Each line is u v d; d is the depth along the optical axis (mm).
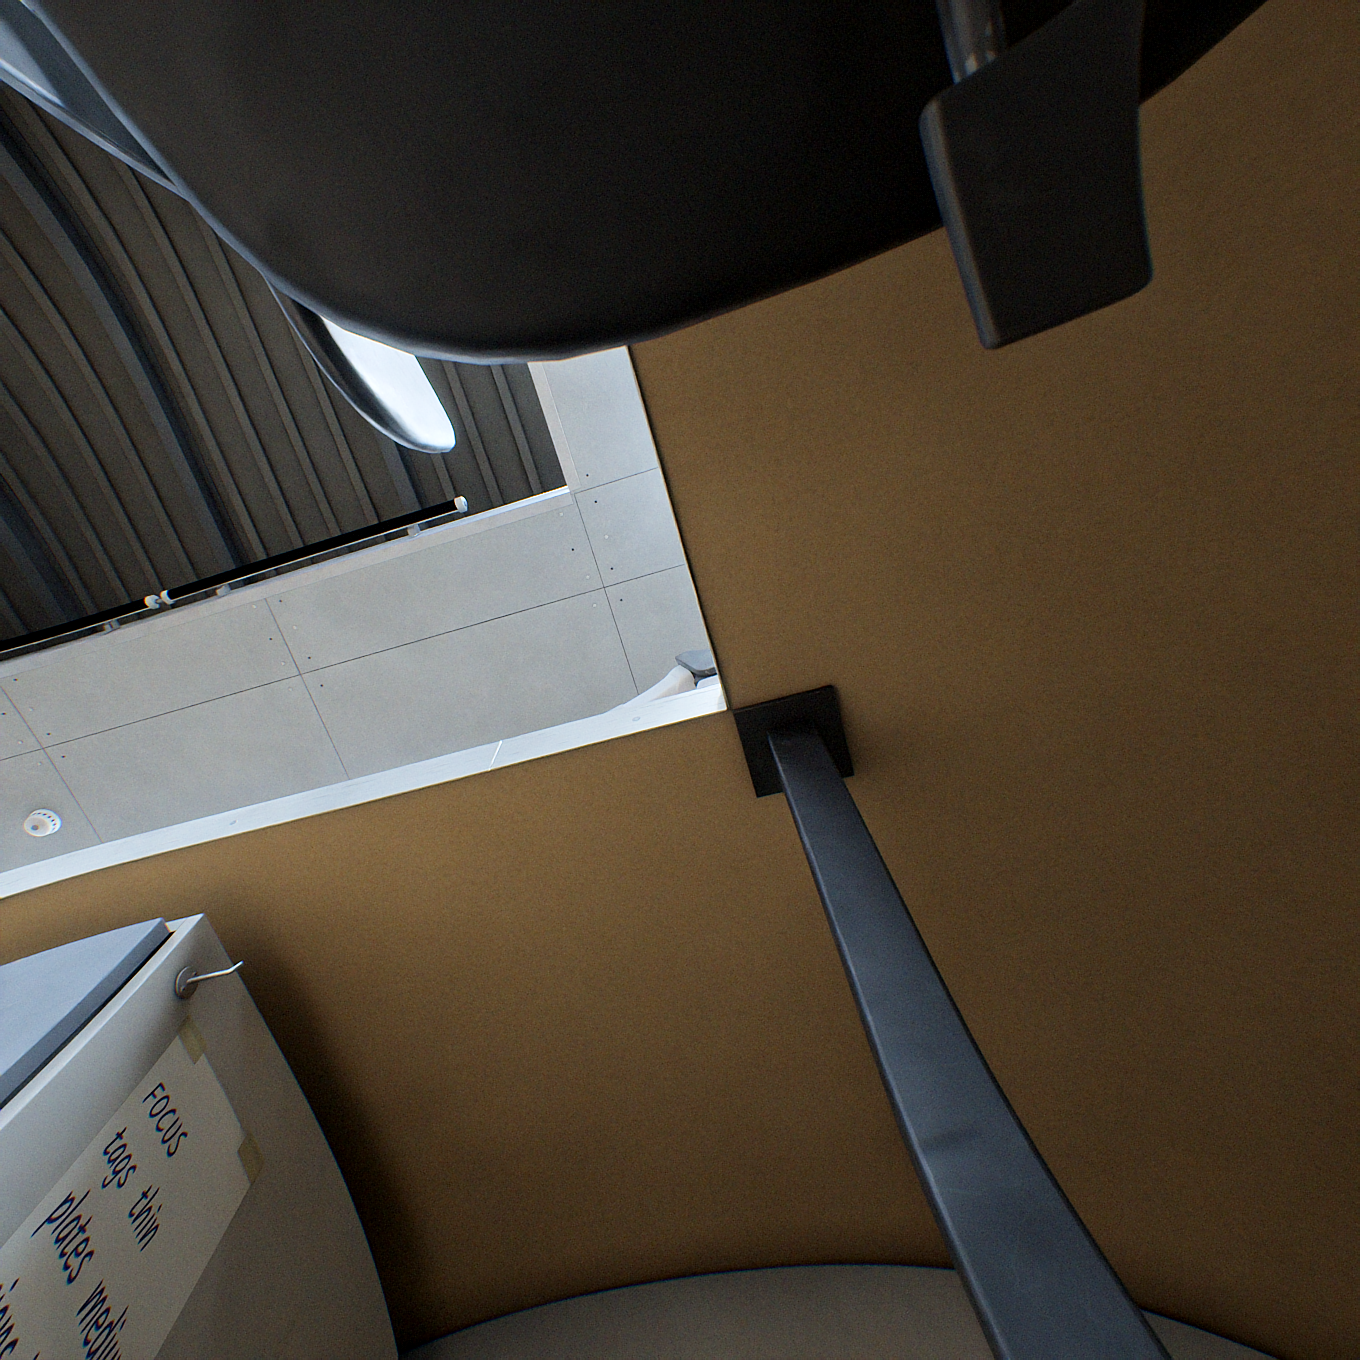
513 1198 787
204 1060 571
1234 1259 710
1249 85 453
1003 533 531
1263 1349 728
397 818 644
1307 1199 685
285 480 4149
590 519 2230
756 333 500
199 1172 557
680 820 626
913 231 229
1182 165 460
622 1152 757
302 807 666
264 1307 604
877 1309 743
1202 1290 723
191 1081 558
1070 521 525
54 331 3978
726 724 594
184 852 672
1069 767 586
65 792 2681
